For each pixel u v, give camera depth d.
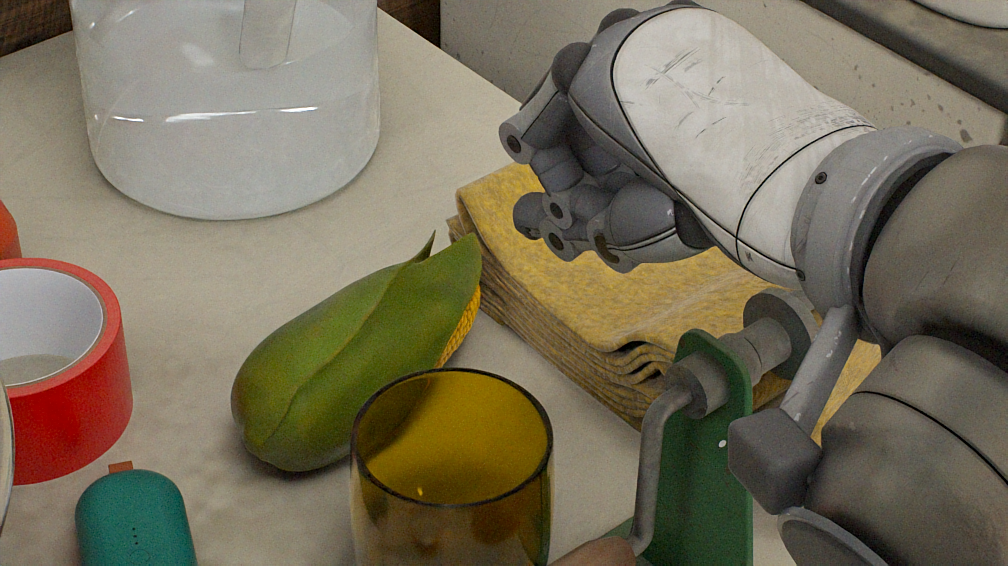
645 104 0.605
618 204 0.626
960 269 0.511
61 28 1.101
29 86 1.051
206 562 0.786
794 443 0.520
